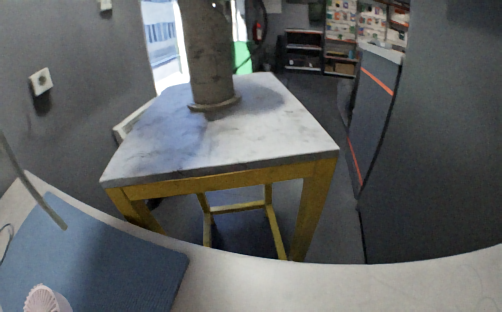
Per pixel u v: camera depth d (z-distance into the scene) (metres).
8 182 0.251
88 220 0.204
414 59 0.464
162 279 0.156
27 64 0.257
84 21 0.437
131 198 0.256
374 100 0.915
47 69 0.339
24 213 0.192
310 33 3.346
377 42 0.815
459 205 0.279
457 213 0.281
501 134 0.158
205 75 0.339
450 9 0.214
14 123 0.264
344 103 1.749
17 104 0.262
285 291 0.153
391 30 2.792
